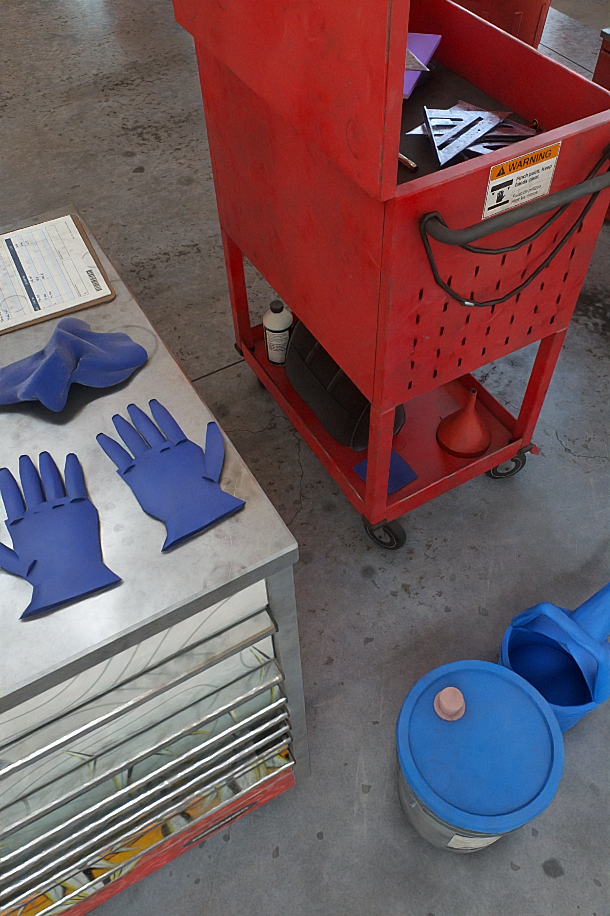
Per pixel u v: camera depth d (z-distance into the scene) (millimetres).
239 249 2027
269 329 2175
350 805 1668
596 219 1472
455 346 1529
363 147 1117
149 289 2788
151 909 1554
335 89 1119
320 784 1697
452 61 1675
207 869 1597
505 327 1576
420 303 1371
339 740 1756
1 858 956
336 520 2135
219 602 830
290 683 1113
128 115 3594
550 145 1254
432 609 1956
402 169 1444
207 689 977
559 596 1970
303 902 1554
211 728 1051
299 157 1400
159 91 3734
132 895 1570
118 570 789
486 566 2031
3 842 967
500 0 3462
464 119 1464
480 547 2068
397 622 1936
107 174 3279
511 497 2169
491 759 1374
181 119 3557
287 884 1575
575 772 1698
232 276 2081
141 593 771
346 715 1791
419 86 1646
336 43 1065
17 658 731
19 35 4177
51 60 3976
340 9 1022
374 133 1074
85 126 3540
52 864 1059
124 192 3189
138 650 812
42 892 1202
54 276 1087
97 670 796
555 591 1979
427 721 1419
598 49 3893
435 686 1461
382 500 1834
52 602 758
